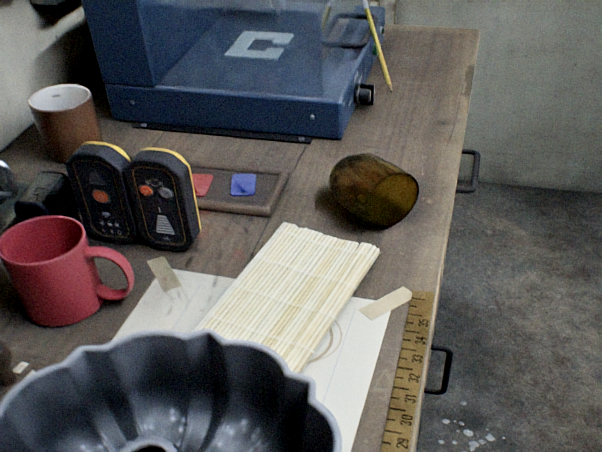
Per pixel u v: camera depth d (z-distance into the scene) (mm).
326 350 693
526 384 1736
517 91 2186
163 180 752
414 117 1060
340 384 659
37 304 706
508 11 2026
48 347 708
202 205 882
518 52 2101
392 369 672
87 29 1210
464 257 2127
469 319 1920
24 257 741
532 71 2131
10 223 854
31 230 732
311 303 735
